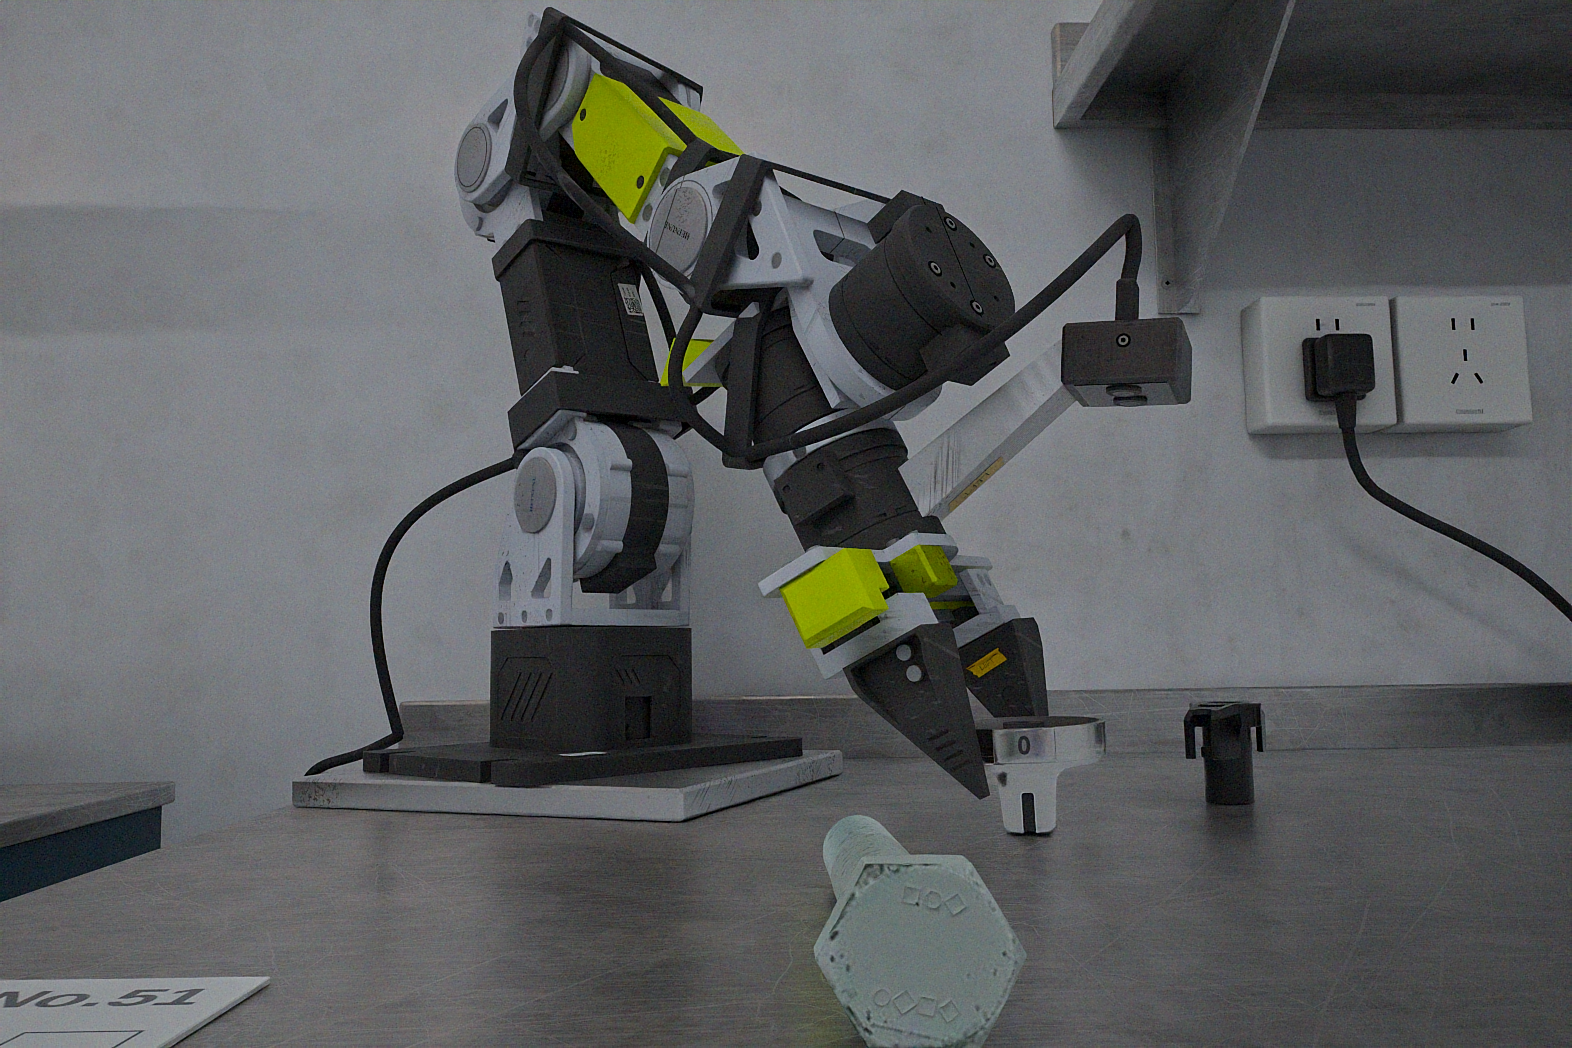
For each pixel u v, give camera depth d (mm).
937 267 431
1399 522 811
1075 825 453
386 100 812
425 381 794
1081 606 797
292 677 771
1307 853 384
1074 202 825
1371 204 833
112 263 793
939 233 448
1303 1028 207
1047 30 836
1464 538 748
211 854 415
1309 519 809
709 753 574
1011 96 830
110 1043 204
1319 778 602
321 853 414
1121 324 435
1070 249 821
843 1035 207
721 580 789
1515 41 769
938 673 410
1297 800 517
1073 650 794
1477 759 689
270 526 780
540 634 572
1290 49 775
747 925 293
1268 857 377
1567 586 811
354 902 329
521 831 459
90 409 783
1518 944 263
